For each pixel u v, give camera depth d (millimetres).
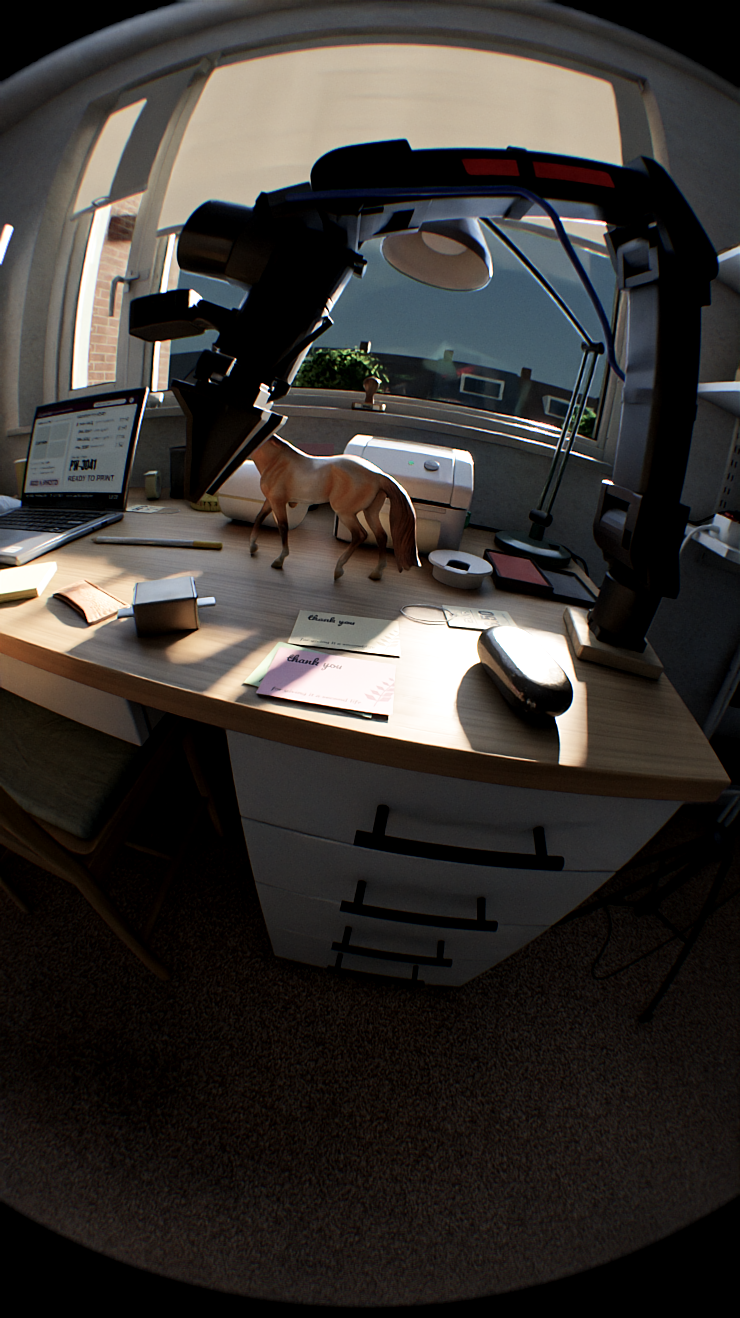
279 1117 339
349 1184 217
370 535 488
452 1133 321
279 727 239
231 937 662
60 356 756
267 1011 535
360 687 264
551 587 443
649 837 276
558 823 277
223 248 156
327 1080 422
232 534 515
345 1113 362
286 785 300
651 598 301
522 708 246
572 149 287
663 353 193
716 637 764
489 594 435
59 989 438
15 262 480
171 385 180
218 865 807
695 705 869
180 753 1081
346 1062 460
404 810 292
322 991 590
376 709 246
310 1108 365
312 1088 404
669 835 946
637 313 200
